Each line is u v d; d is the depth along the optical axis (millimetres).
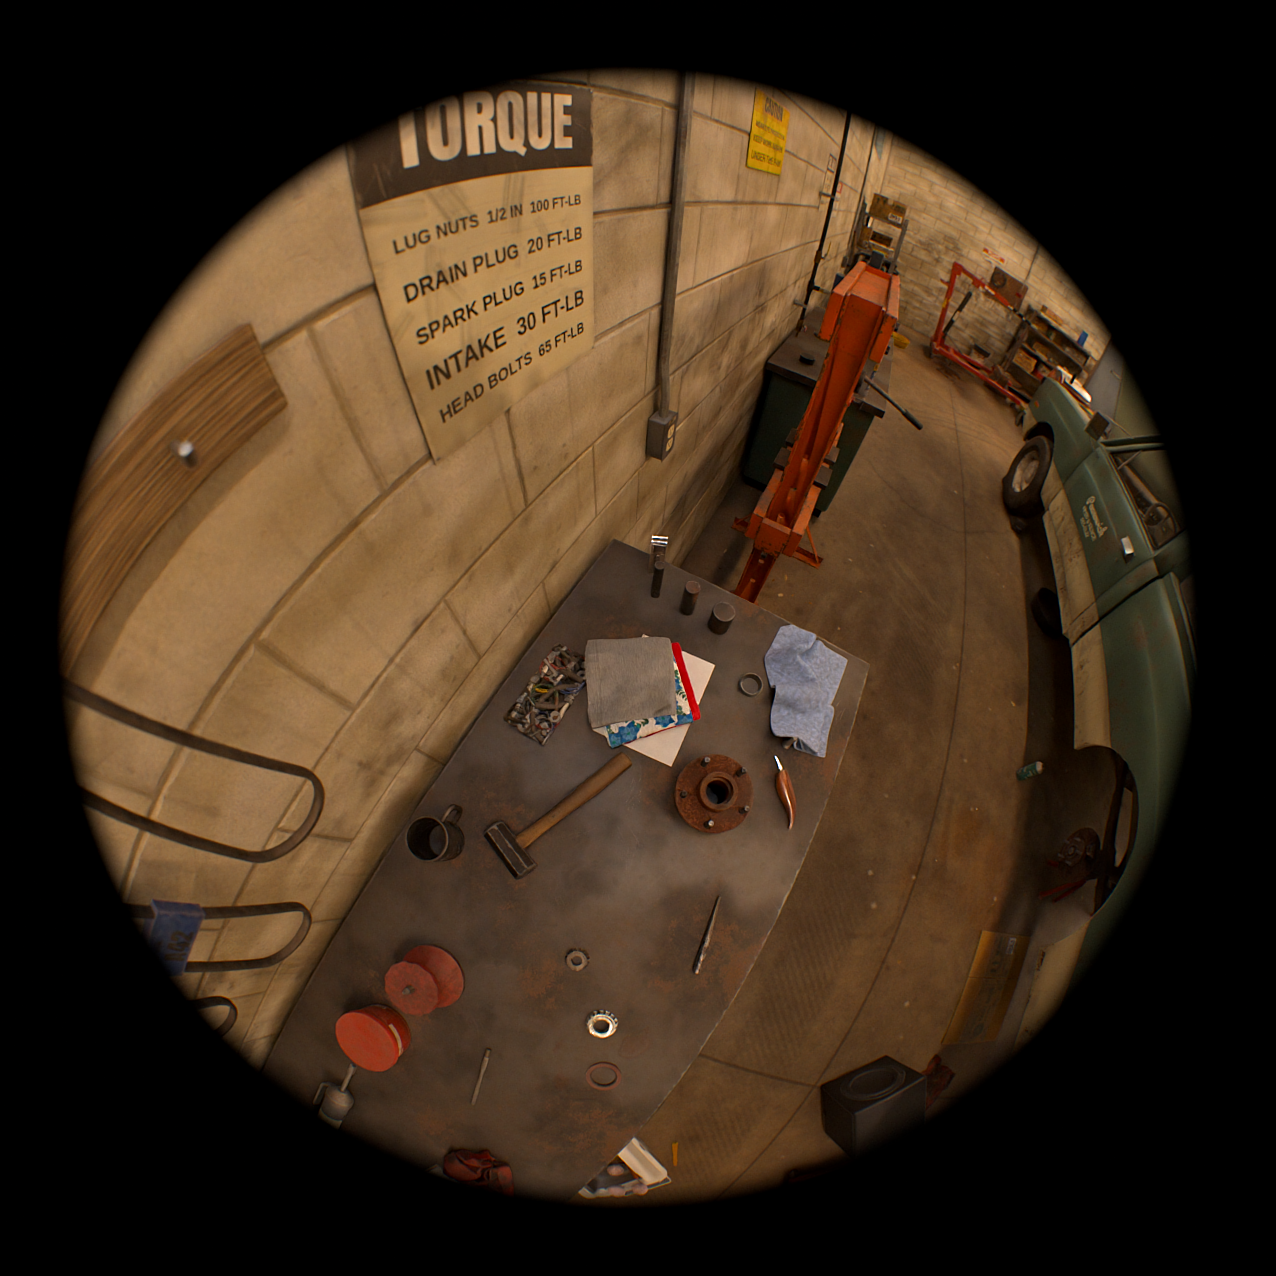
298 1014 474
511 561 693
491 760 779
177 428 153
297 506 299
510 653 852
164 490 163
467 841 702
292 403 244
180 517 195
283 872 429
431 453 418
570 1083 486
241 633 291
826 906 1385
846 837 1518
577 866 693
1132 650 961
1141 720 808
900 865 1447
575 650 896
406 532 446
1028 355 3659
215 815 301
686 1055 521
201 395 158
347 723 484
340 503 342
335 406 284
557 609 970
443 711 707
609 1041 535
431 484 445
